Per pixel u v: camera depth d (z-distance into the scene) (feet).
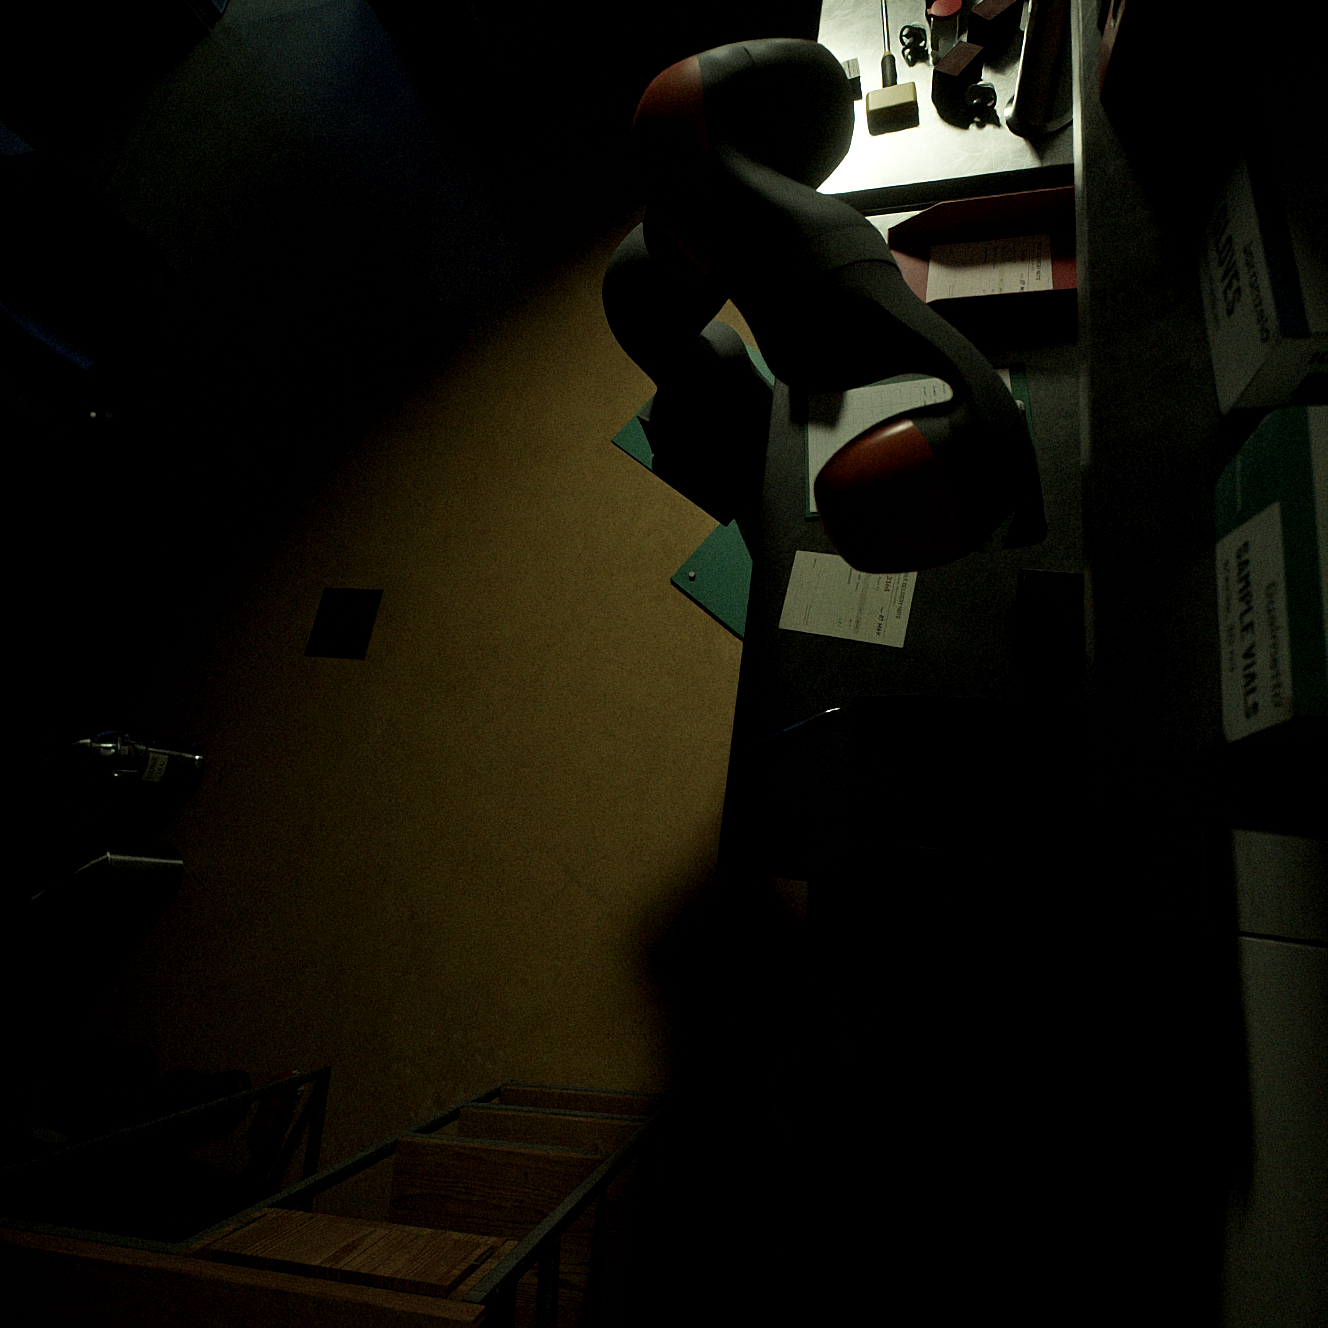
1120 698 1.613
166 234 11.353
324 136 11.041
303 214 10.557
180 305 10.661
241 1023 6.807
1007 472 1.725
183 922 7.324
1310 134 1.597
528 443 8.084
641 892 6.200
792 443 3.704
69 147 13.089
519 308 8.783
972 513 1.785
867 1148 4.953
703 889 6.071
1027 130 3.975
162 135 12.343
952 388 1.812
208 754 7.911
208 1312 2.916
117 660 8.726
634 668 6.877
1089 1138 4.388
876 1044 5.130
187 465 9.502
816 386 2.117
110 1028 7.164
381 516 8.325
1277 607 1.351
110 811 8.025
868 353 1.934
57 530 9.792
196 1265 3.047
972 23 4.207
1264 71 1.676
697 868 6.138
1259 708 1.385
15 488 8.399
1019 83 3.862
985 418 1.718
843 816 3.071
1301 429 1.408
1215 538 1.664
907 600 3.285
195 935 7.239
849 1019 5.223
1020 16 4.197
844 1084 5.106
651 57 9.591
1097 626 1.673
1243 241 1.626
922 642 3.212
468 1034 6.213
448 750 7.133
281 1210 3.550
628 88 9.519
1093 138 2.090
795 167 2.185
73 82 13.668
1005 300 3.466
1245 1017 2.579
